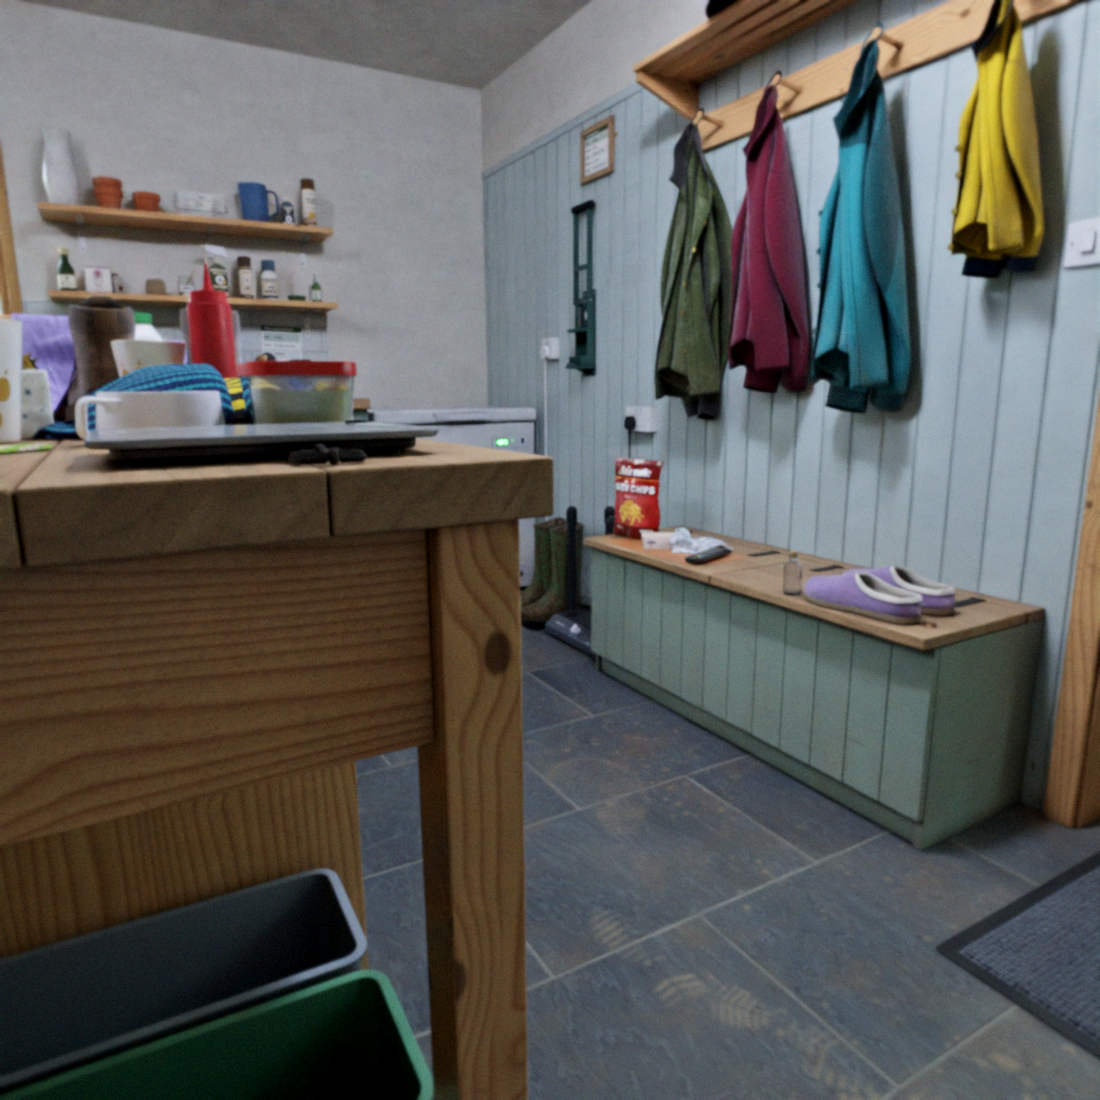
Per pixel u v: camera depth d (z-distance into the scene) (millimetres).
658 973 1228
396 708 513
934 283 1768
